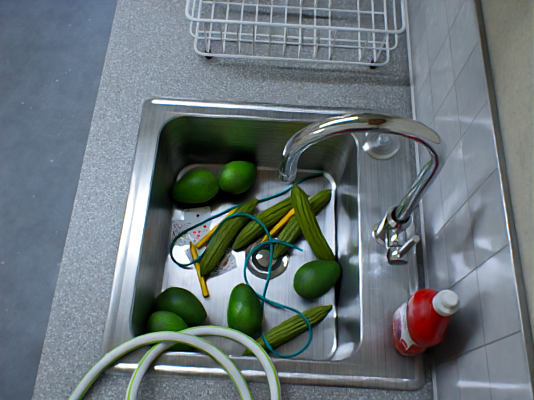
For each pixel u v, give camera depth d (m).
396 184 0.975
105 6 2.304
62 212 1.909
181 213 1.124
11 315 1.755
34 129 2.044
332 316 1.046
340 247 1.074
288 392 0.824
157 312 0.945
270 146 1.103
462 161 0.777
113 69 1.062
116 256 0.904
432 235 0.891
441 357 0.815
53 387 0.816
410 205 0.796
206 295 1.041
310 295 1.013
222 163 1.169
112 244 0.913
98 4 2.308
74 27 2.252
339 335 1.017
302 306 1.052
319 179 1.167
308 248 1.101
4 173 1.964
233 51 1.090
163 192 1.049
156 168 0.990
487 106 0.700
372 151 0.994
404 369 0.842
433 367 0.843
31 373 1.683
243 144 1.101
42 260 1.834
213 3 1.110
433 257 0.879
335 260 1.075
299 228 1.083
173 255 1.086
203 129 1.061
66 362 0.832
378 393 0.828
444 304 0.665
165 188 1.064
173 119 1.023
